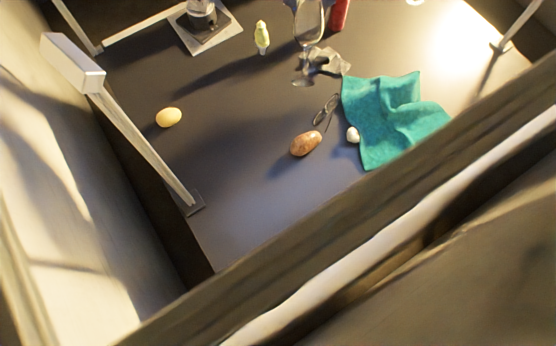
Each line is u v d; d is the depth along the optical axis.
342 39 1.191
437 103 1.081
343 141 1.055
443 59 1.163
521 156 2.002
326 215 0.130
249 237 0.953
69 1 2.422
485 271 0.776
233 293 0.125
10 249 0.138
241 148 1.047
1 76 1.018
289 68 1.149
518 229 0.919
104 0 2.423
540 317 0.442
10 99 0.988
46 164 0.975
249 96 1.111
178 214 1.882
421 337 0.660
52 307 0.626
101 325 0.755
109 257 1.027
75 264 0.804
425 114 1.067
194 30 1.175
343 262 0.372
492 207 1.570
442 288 0.882
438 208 0.152
